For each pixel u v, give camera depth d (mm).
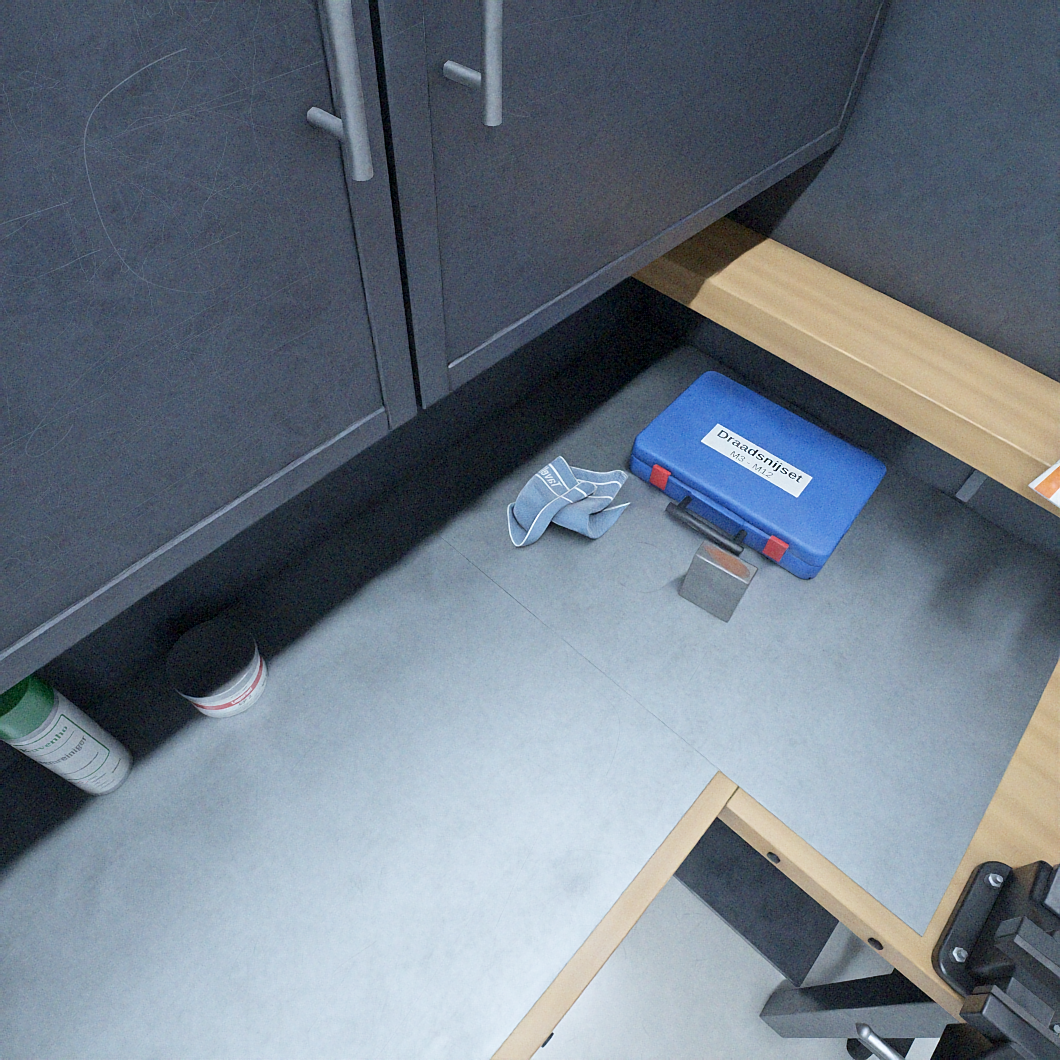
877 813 831
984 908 755
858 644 970
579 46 475
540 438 1178
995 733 898
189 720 862
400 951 724
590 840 801
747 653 954
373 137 393
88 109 284
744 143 736
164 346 376
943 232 915
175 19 288
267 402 454
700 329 1303
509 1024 690
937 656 963
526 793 830
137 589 456
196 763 831
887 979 986
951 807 838
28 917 721
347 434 526
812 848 806
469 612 974
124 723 855
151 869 758
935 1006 827
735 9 583
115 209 316
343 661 921
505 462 1143
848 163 948
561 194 557
